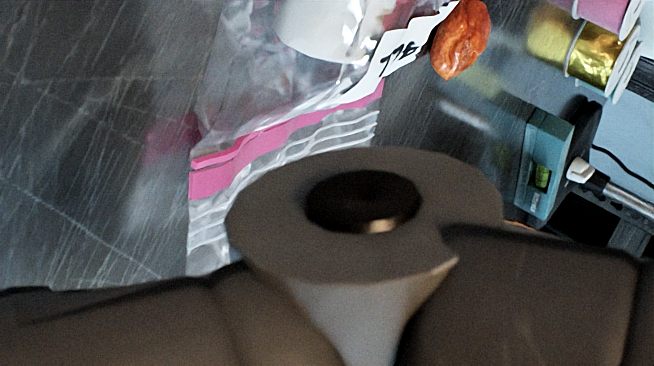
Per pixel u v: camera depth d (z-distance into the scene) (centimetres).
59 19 15.6
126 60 18.1
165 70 19.6
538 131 60.9
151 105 19.8
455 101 41.9
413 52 22.9
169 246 23.9
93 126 18.2
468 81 42.2
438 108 40.0
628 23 56.1
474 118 47.0
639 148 126.5
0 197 16.6
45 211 18.1
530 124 60.9
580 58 62.7
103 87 17.9
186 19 19.3
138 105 19.3
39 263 18.8
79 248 20.0
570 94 73.1
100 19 16.7
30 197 17.4
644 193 147.2
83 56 16.8
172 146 21.5
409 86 34.9
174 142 21.4
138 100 19.2
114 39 17.4
